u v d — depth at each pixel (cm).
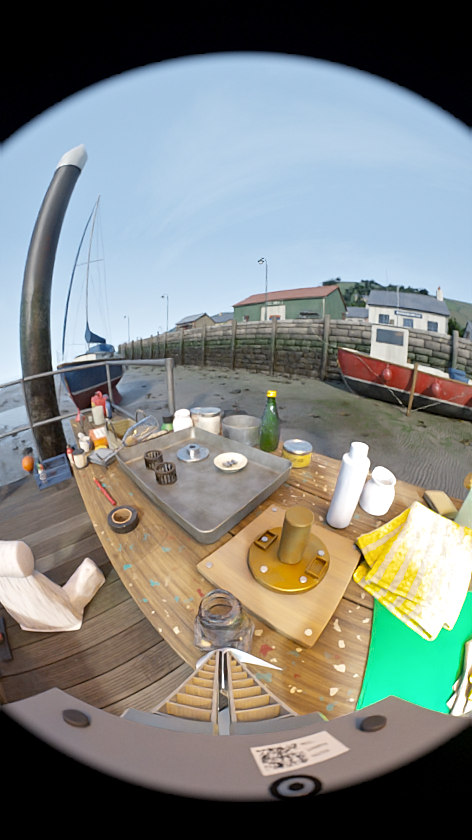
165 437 66.0
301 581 22.8
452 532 24.4
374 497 37.5
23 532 88.6
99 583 76.7
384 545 27.7
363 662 12.0
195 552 31.0
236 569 26.7
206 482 49.9
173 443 68.6
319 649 15.3
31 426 145.5
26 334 128.7
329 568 26.0
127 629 59.0
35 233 84.4
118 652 46.0
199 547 32.1
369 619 17.8
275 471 55.0
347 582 23.1
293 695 9.8
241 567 27.0
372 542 28.4
